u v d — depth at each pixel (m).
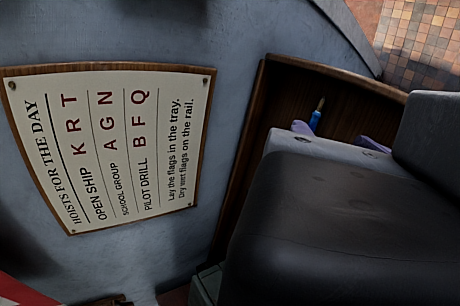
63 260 0.212
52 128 0.129
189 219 0.368
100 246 0.255
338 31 0.327
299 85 0.236
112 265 0.300
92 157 0.173
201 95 0.221
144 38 0.153
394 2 0.533
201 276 0.252
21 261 0.154
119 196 0.222
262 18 0.215
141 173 0.227
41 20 0.083
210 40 0.196
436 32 0.418
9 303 0.099
